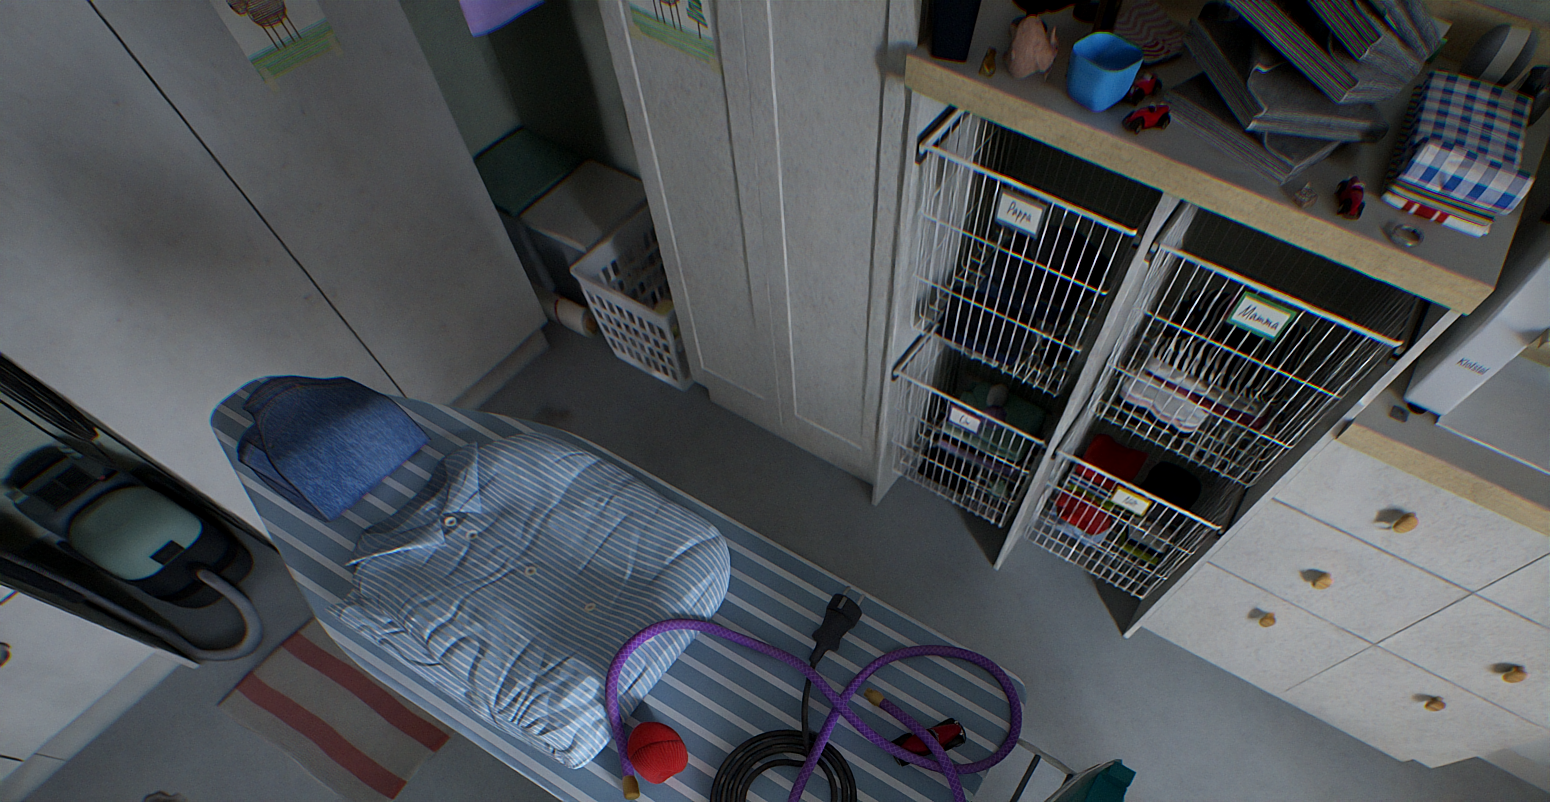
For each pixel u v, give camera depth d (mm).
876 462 1522
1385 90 711
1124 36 819
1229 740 1480
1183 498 1443
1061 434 1176
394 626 487
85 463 1317
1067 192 1232
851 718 473
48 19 835
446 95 1624
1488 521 913
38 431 1323
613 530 524
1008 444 1495
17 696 1169
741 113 1004
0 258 901
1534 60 819
